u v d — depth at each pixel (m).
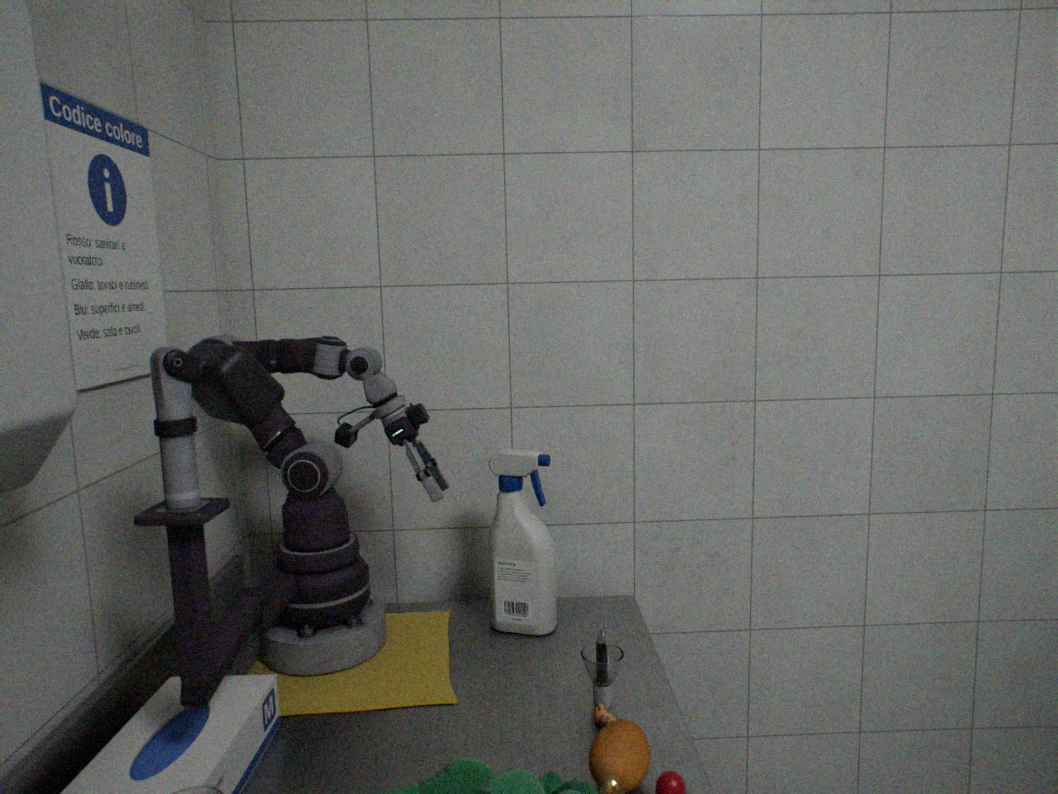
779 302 1.181
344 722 0.846
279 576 0.954
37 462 0.522
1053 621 1.273
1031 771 1.313
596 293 1.170
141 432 0.874
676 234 1.161
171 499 0.634
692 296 1.175
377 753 0.788
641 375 1.191
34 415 0.481
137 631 0.853
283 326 1.163
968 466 1.229
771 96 1.135
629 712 0.852
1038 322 1.198
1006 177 1.163
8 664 0.640
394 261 1.153
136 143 0.874
